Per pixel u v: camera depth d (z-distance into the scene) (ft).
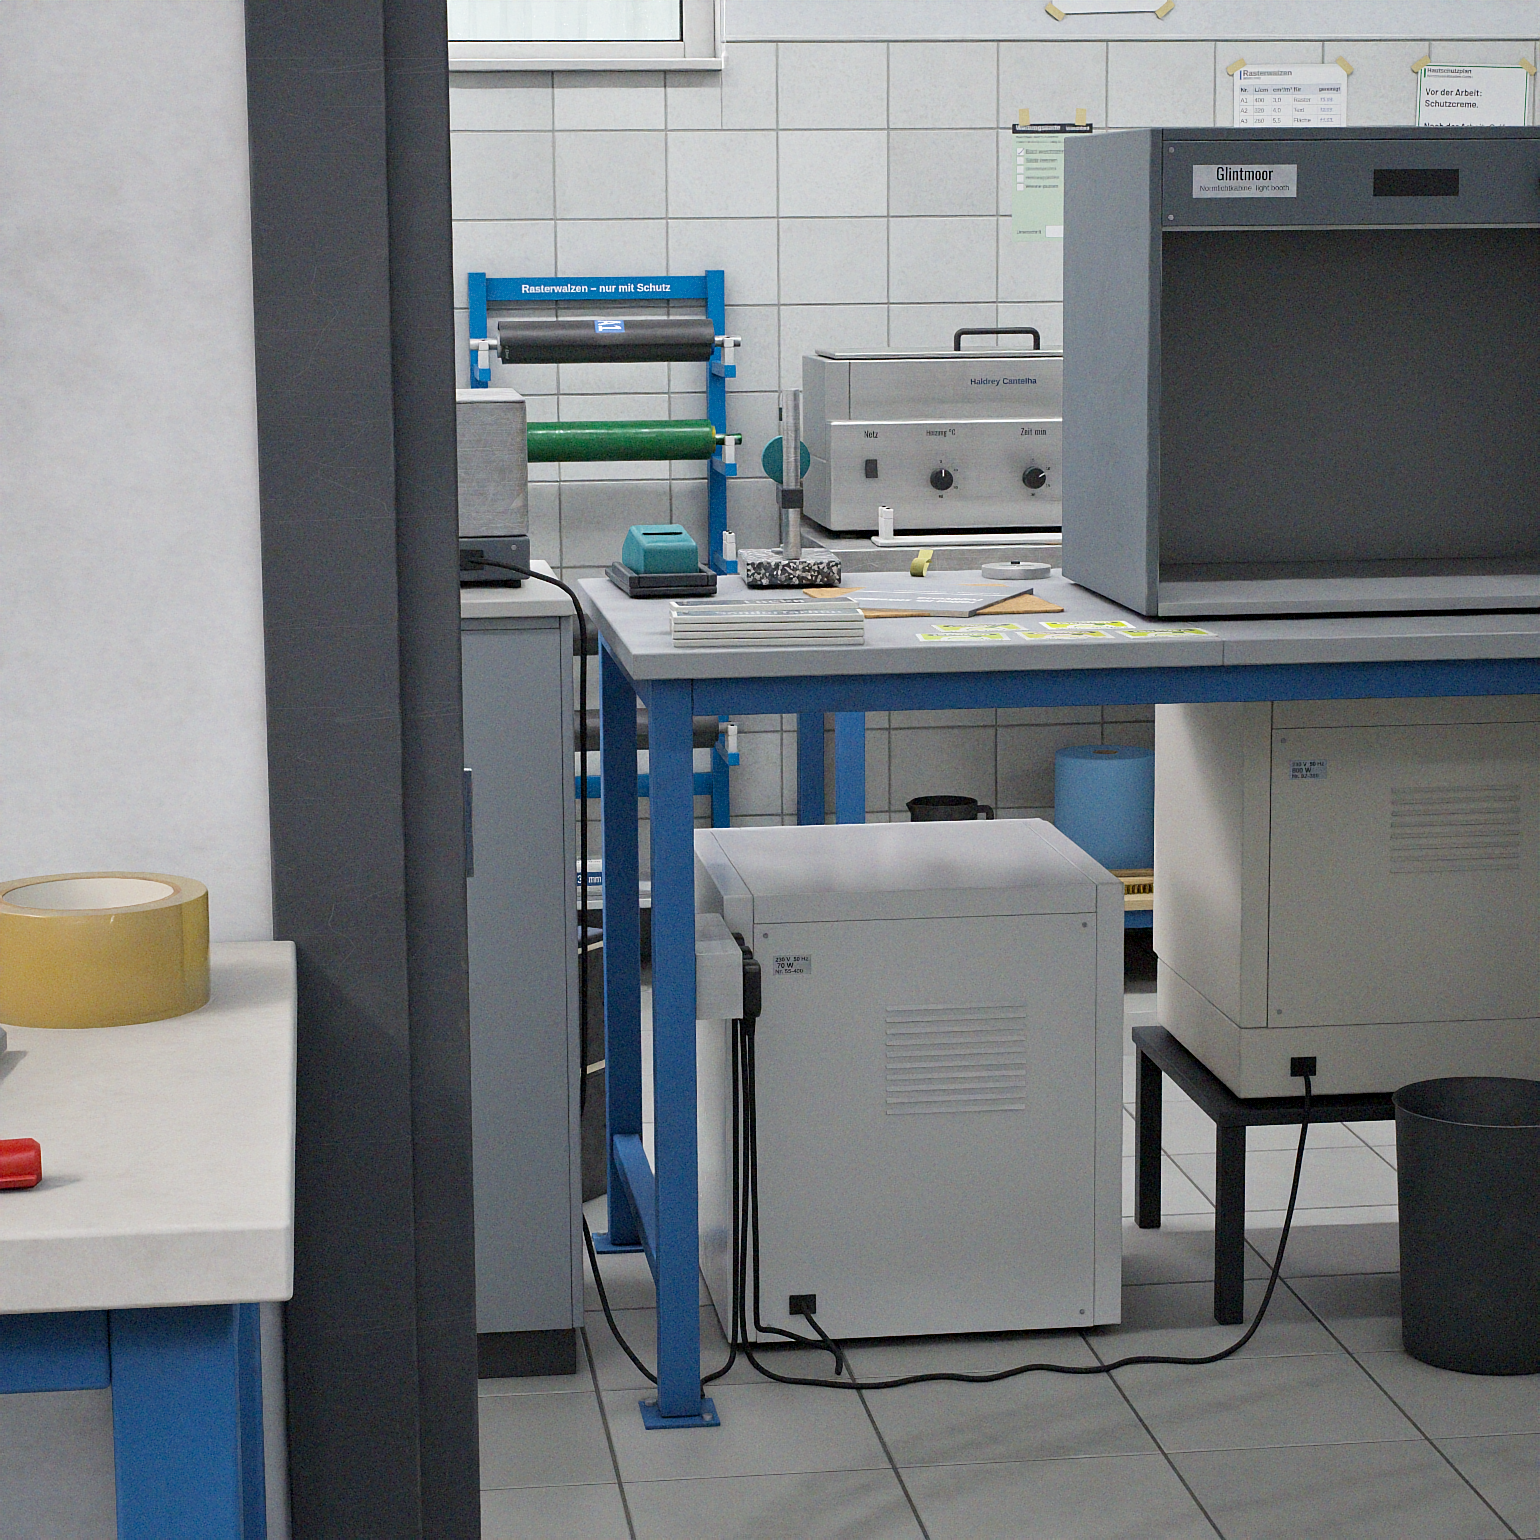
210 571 5.503
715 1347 13.822
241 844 5.576
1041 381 19.713
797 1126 13.607
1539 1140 13.213
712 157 20.458
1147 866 20.396
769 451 14.736
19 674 5.489
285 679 5.518
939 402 19.657
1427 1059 14.003
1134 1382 13.368
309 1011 5.606
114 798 5.539
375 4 5.375
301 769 5.544
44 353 5.418
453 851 5.622
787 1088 13.578
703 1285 14.623
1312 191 12.994
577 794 20.871
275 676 5.515
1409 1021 13.968
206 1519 4.227
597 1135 15.894
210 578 5.504
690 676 12.445
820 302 20.672
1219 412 14.571
